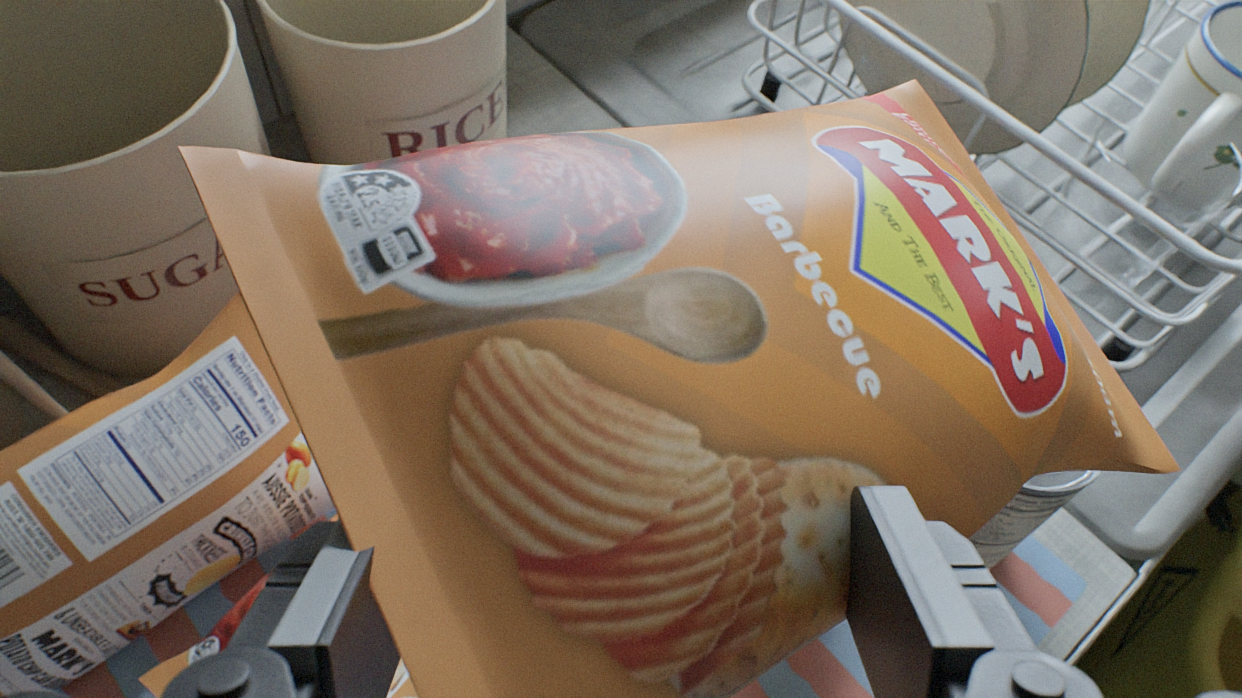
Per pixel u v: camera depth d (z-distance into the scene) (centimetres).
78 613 34.4
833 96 59.1
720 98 61.7
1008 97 49.0
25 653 34.0
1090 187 42.5
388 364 12.4
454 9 52.4
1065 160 42.9
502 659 11.3
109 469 34.1
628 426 12.1
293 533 41.6
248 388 37.1
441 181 13.8
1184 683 93.5
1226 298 54.9
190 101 46.7
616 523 11.7
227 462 36.4
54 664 35.0
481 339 12.4
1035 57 46.9
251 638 10.4
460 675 11.1
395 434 12.2
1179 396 49.8
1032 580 42.9
